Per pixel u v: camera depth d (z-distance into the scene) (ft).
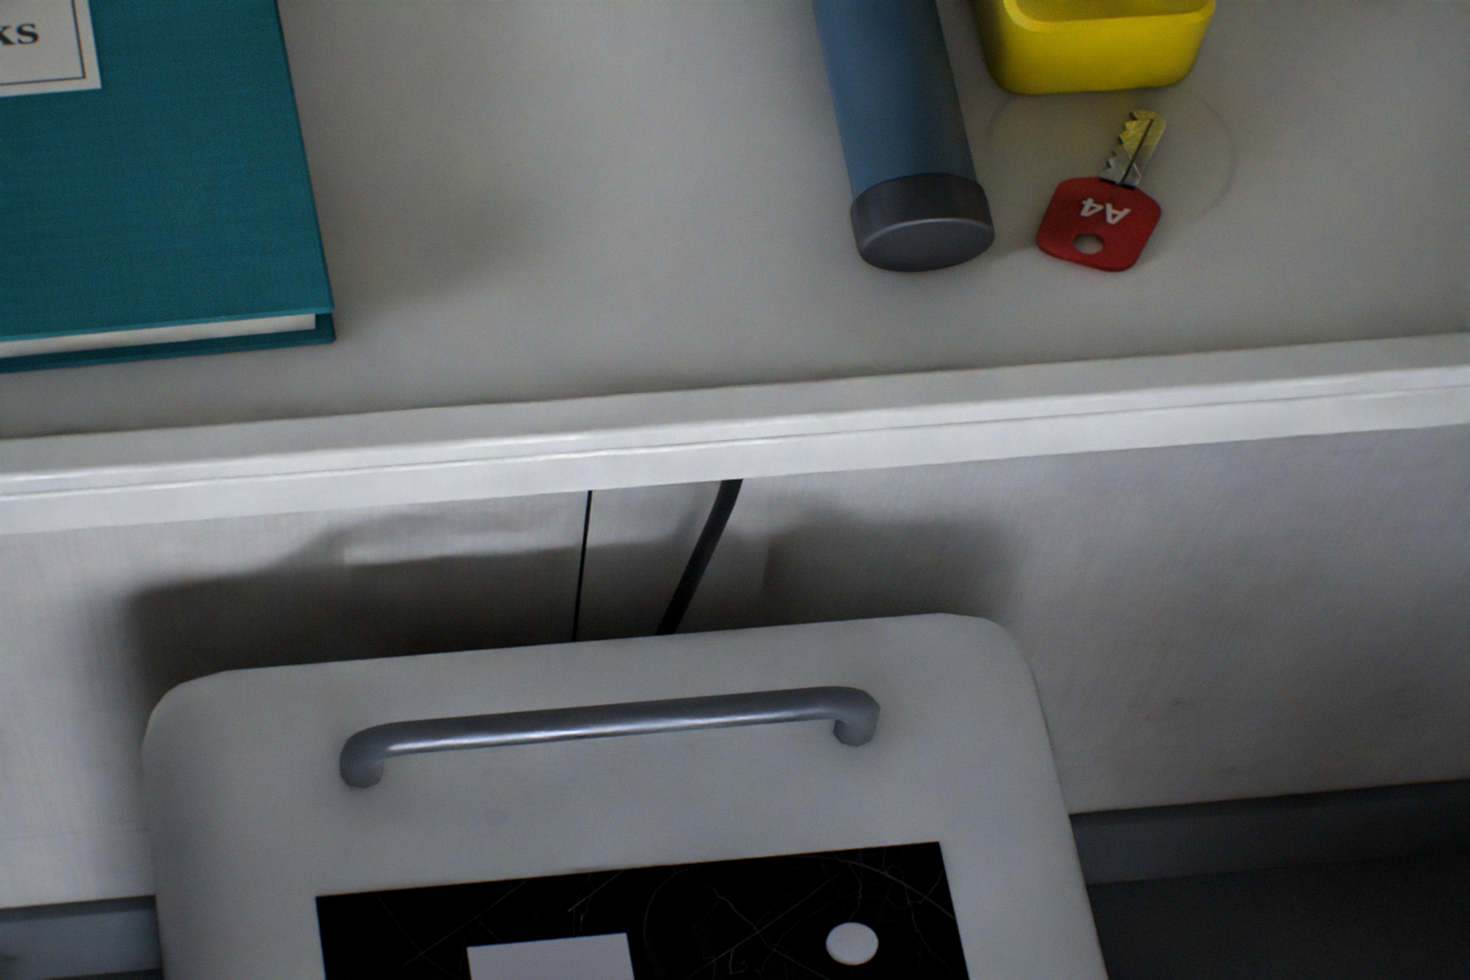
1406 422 2.809
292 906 4.102
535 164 2.814
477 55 2.863
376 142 2.815
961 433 2.730
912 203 2.708
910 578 4.644
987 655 4.333
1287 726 5.342
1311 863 5.886
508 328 2.736
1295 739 5.399
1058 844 4.229
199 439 2.633
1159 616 4.871
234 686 4.253
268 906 4.101
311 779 4.184
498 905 4.116
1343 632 5.010
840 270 2.782
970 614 4.783
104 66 2.765
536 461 2.686
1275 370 2.722
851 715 4.158
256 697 4.240
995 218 2.815
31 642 4.494
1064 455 4.346
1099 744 5.316
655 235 2.787
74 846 5.192
